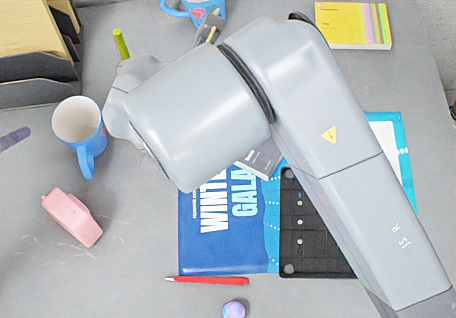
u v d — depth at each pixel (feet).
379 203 1.375
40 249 3.414
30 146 3.701
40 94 3.690
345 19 3.906
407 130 3.616
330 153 1.319
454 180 3.463
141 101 1.225
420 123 3.632
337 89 1.294
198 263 3.338
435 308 1.475
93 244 3.413
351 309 3.184
